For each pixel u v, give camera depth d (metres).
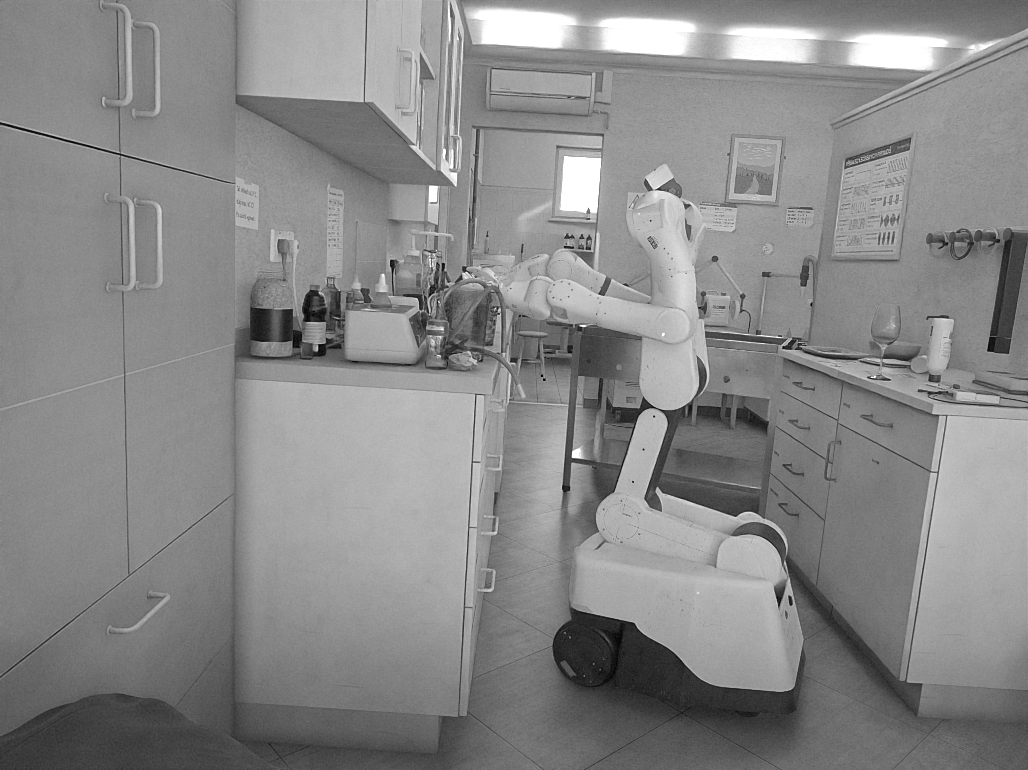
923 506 1.973
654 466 2.134
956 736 1.981
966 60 2.818
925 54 5.712
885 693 2.167
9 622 0.943
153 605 1.323
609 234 5.964
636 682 1.984
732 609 1.941
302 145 2.145
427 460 1.668
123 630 1.174
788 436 2.992
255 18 1.529
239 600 1.728
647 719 1.971
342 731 1.777
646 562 2.029
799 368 2.920
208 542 1.545
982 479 1.948
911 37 5.522
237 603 1.729
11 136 0.891
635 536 2.134
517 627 2.421
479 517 1.777
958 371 2.687
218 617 1.625
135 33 1.147
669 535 2.091
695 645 1.938
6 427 0.914
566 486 3.875
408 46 1.916
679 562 2.043
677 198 1.975
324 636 1.738
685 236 2.021
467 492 1.678
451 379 1.637
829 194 4.099
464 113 5.840
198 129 1.380
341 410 1.653
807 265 5.420
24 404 0.945
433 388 1.641
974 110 2.784
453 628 1.729
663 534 2.098
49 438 0.999
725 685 1.929
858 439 2.375
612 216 5.942
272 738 1.783
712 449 5.017
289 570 1.714
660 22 5.536
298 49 1.537
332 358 1.771
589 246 9.504
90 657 1.132
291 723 1.776
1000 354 2.542
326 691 1.759
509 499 3.707
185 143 1.333
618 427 5.520
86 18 1.022
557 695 2.054
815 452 2.724
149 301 1.241
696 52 5.740
